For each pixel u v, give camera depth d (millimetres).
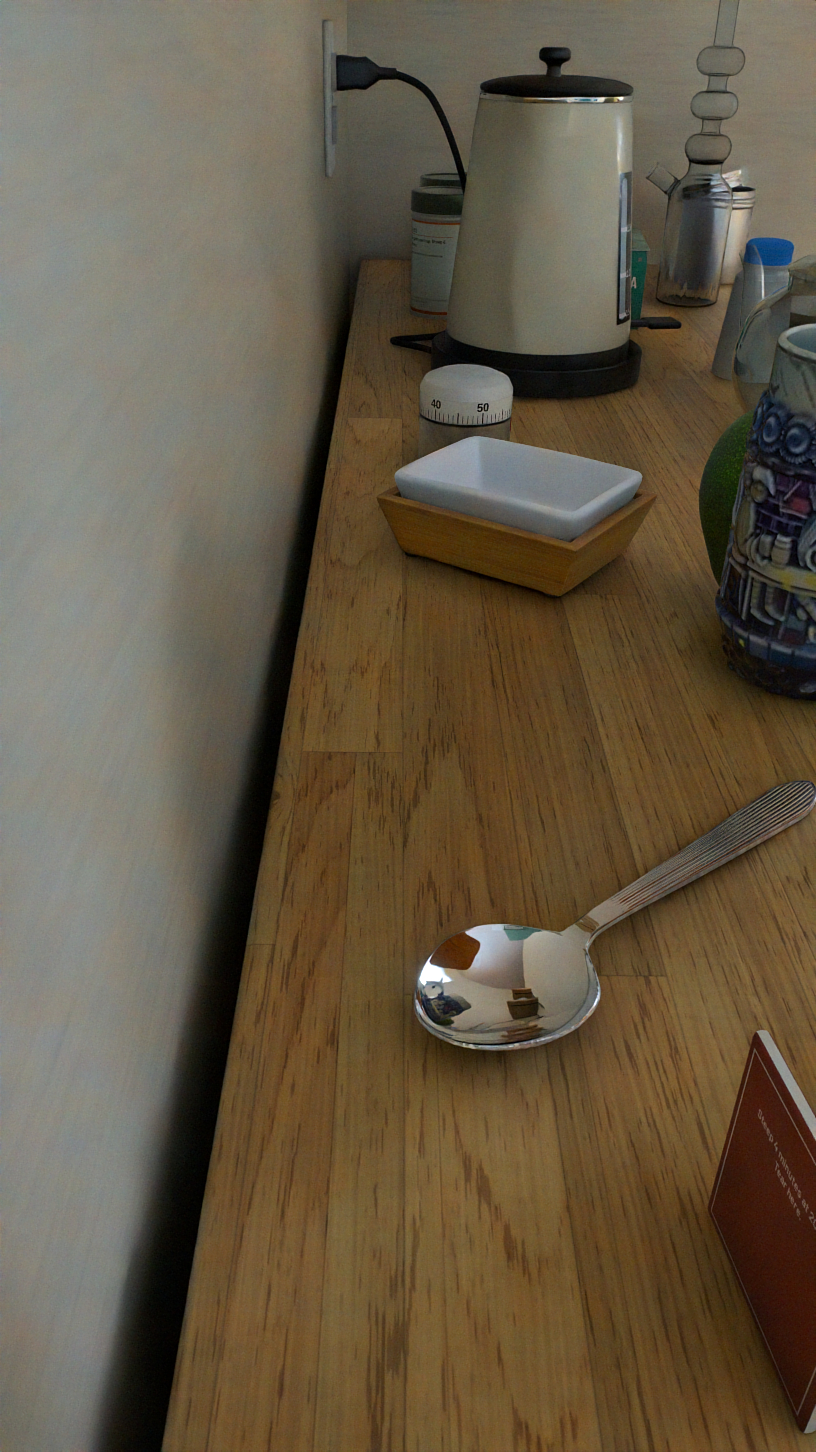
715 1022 338
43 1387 207
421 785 440
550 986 344
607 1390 246
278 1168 292
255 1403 243
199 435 358
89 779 233
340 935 367
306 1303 262
